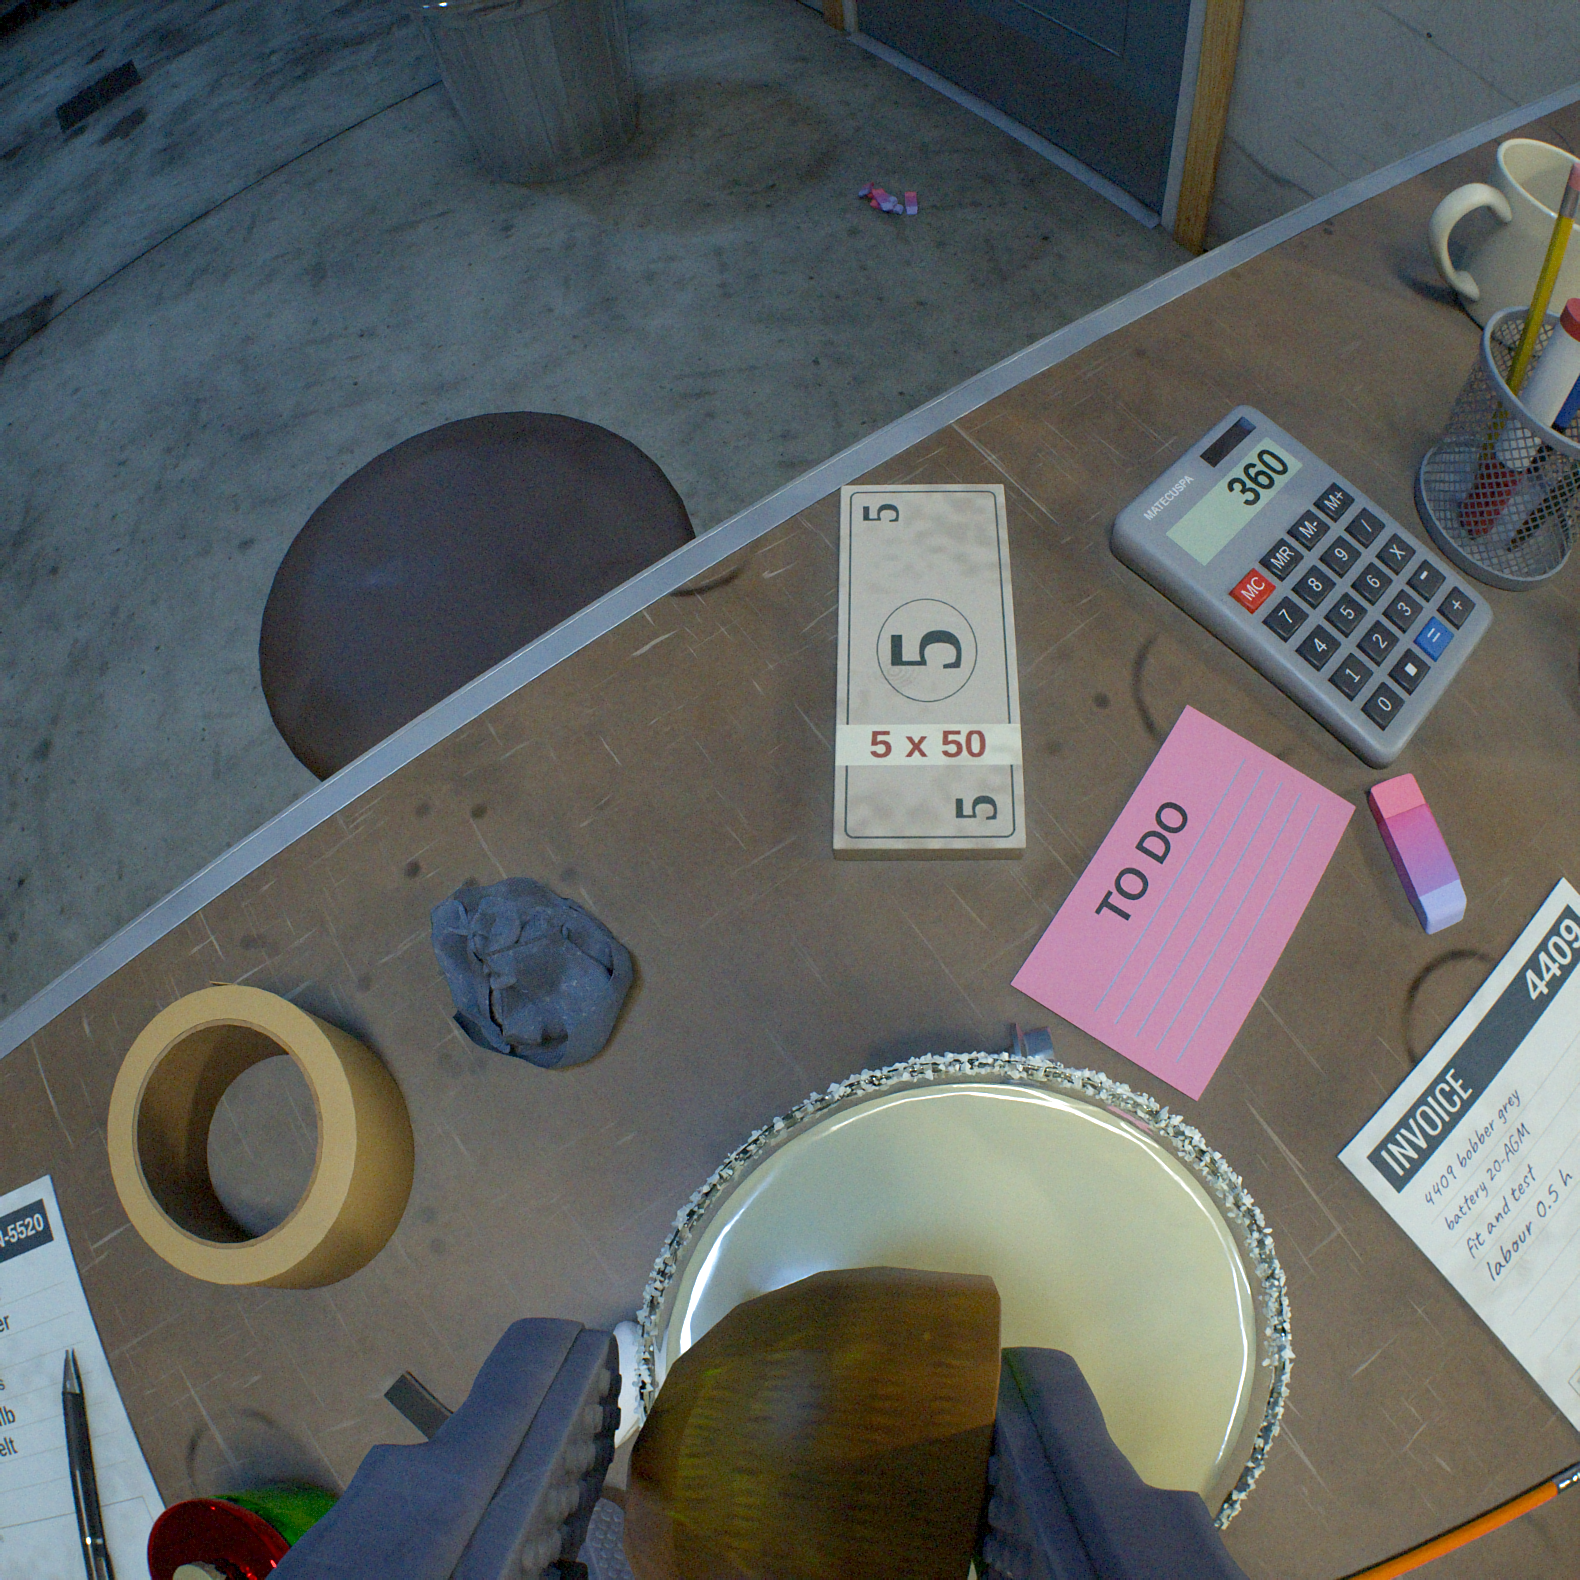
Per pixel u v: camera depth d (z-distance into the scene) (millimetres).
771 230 1923
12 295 2235
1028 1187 208
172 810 1537
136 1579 304
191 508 1791
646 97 2175
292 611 788
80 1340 349
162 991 414
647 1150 374
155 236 2215
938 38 2018
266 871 432
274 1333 352
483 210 2049
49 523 1836
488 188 2083
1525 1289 312
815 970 396
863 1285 106
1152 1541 65
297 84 2450
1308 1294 328
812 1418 91
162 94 2598
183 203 2261
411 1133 381
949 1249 205
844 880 409
